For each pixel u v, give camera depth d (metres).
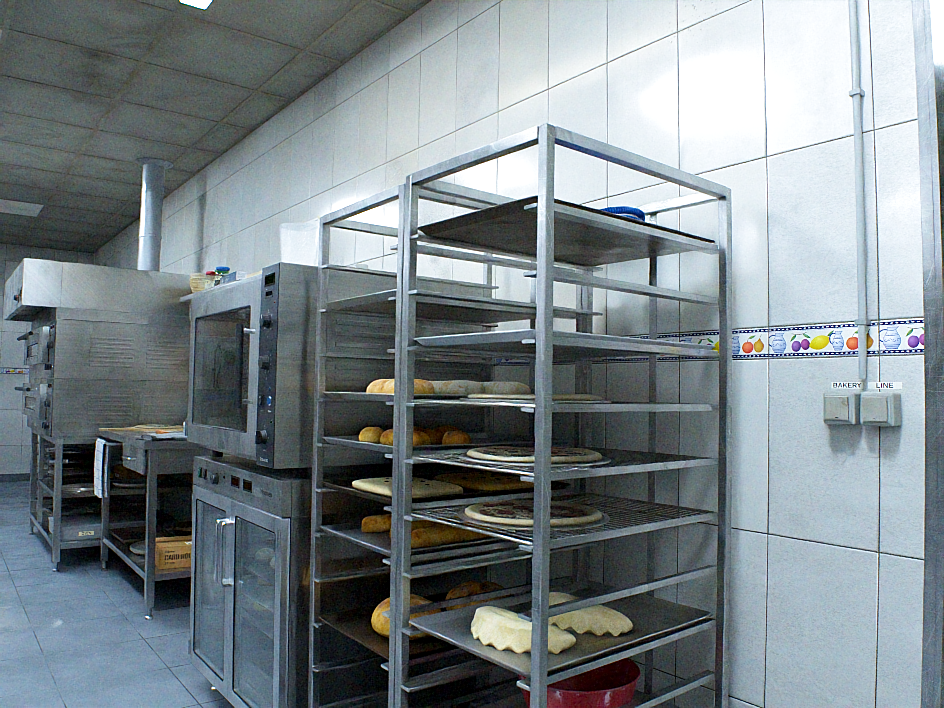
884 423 1.446
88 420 4.425
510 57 2.520
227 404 2.768
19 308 4.444
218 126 4.417
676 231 1.621
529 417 2.268
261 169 4.354
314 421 2.058
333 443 2.014
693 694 1.819
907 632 1.426
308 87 3.827
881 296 1.503
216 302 2.494
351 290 2.205
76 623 3.377
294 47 3.368
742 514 1.740
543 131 1.330
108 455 4.407
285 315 2.074
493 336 1.436
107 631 3.286
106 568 4.381
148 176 5.078
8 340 8.183
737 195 1.789
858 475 1.524
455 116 2.770
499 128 2.551
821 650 1.565
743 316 1.763
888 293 1.491
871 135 1.530
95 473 4.175
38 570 4.309
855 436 1.534
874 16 1.529
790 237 1.673
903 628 1.432
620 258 1.877
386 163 3.165
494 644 1.480
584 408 1.403
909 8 1.470
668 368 1.934
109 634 3.247
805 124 1.652
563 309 1.915
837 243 1.583
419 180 1.633
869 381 1.516
